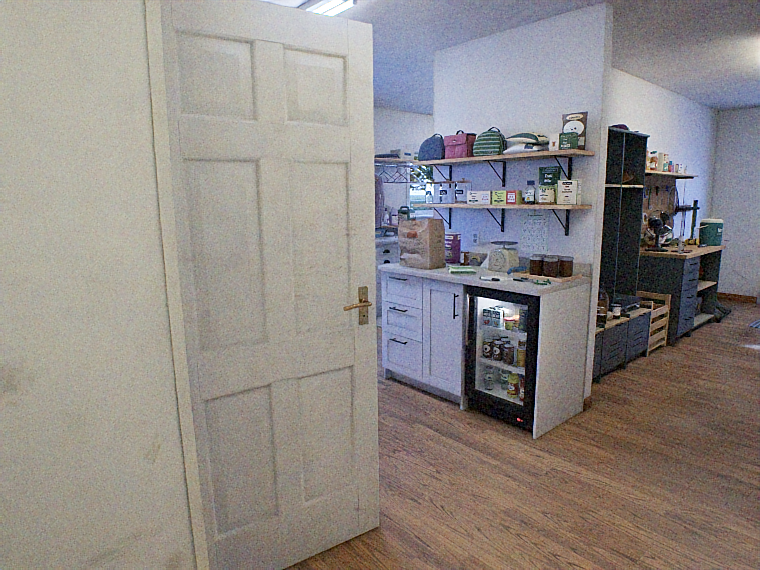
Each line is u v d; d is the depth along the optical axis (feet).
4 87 3.203
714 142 20.799
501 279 9.808
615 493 7.585
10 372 3.447
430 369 11.326
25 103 3.296
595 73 9.402
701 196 20.448
